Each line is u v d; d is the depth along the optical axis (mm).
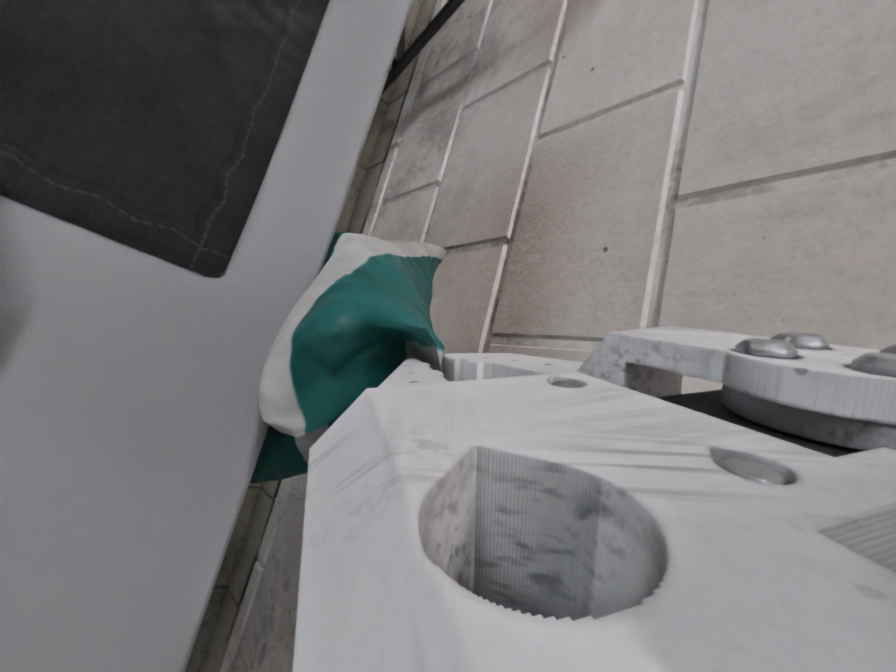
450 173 724
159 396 113
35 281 95
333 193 148
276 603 672
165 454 114
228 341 125
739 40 415
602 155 493
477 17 847
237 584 771
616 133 488
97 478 104
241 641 709
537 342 477
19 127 92
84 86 99
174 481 116
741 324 332
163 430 114
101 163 102
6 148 90
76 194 99
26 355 94
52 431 98
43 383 96
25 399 94
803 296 310
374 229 867
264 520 778
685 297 370
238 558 802
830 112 337
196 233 117
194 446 119
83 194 99
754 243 345
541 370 77
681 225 395
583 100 546
